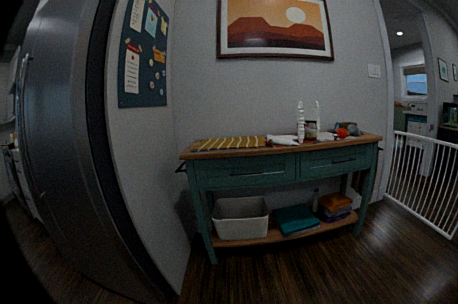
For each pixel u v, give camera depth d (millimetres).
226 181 821
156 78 797
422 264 498
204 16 1010
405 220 1017
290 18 1086
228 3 1008
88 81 330
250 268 873
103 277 339
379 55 1242
